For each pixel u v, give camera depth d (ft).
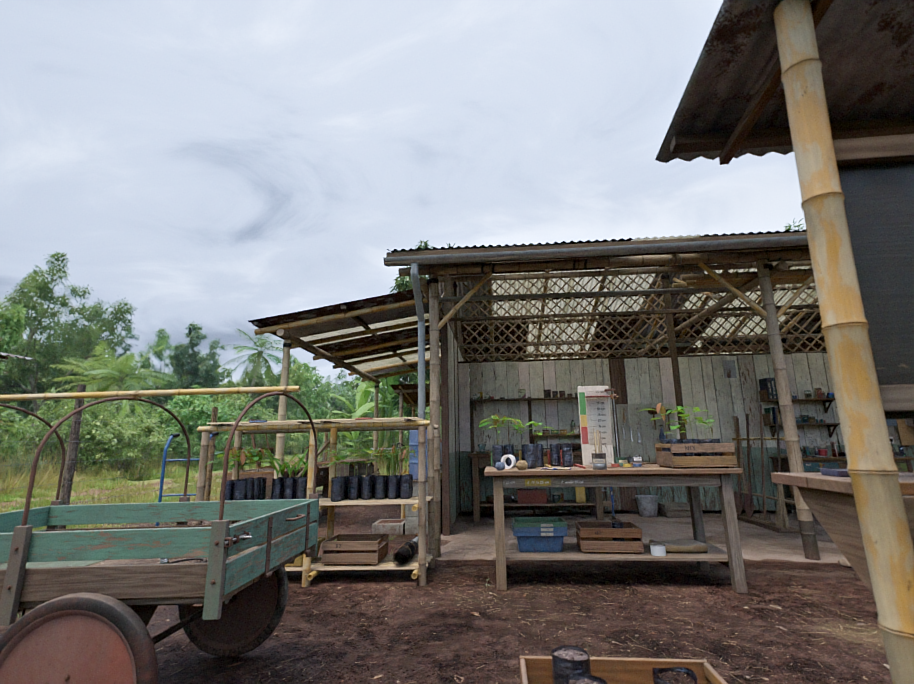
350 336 23.163
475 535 18.388
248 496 13.409
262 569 6.533
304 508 7.963
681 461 11.823
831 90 4.786
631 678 3.992
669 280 27.380
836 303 3.358
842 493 3.551
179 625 7.092
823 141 3.560
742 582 11.270
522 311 30.269
